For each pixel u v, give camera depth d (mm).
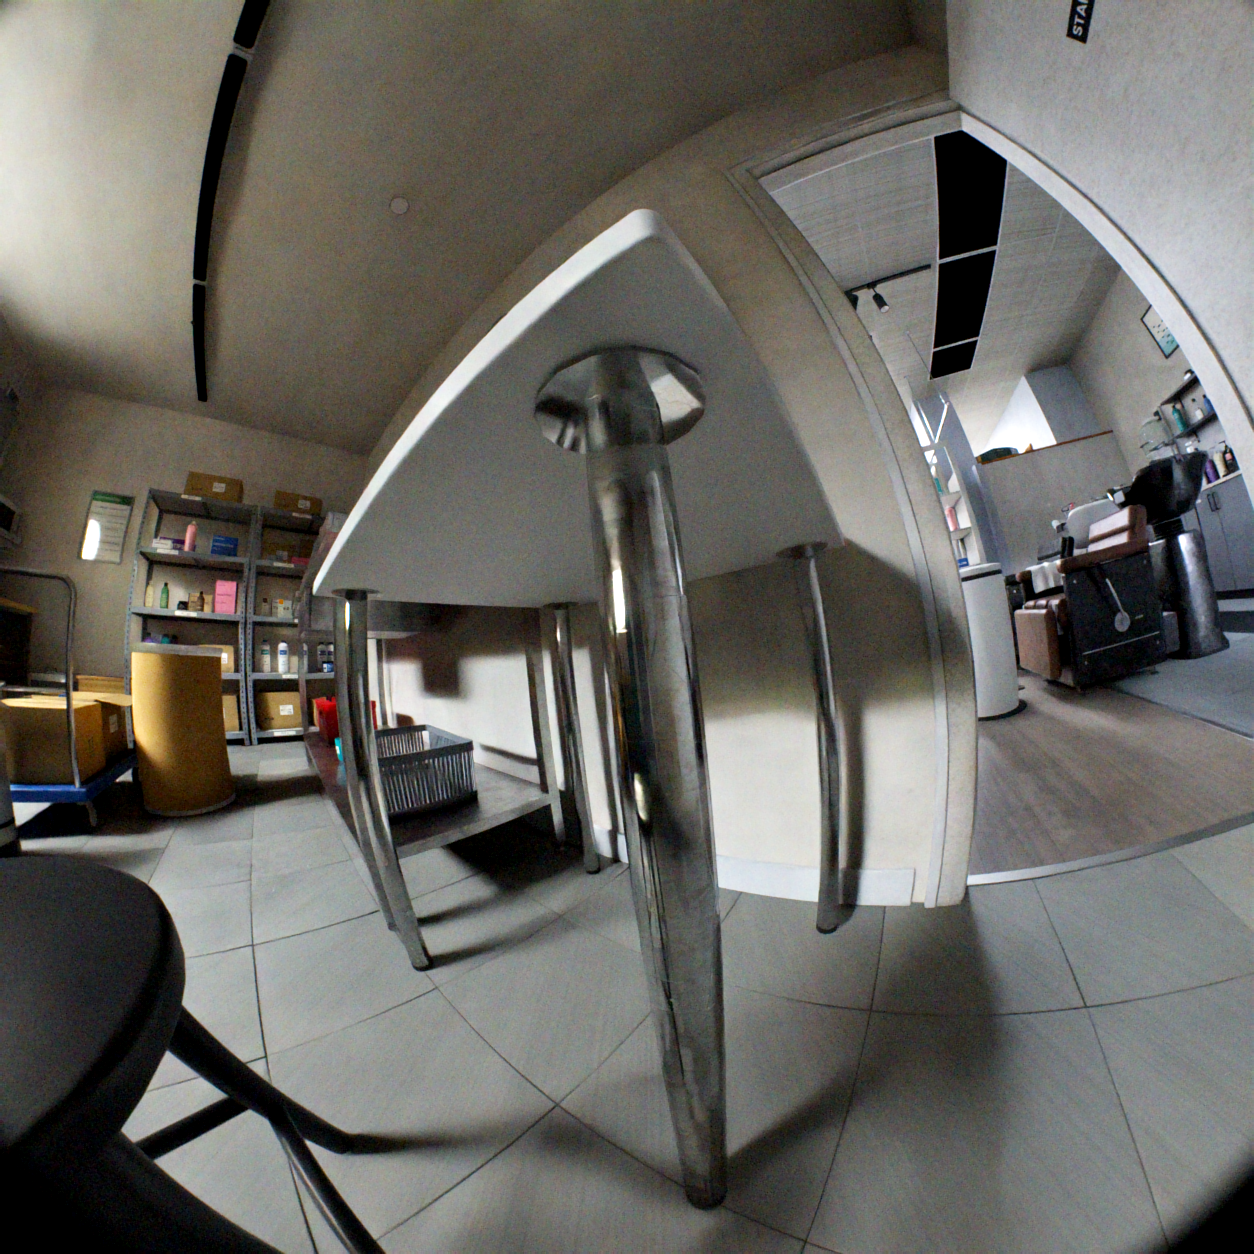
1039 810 440
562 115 775
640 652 133
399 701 1818
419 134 698
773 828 595
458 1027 247
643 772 126
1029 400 2616
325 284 1251
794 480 287
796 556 547
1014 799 531
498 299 1624
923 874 403
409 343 1917
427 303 1654
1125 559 698
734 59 528
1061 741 637
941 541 475
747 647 683
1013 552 2609
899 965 275
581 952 451
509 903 599
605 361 137
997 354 2358
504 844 883
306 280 1167
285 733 1765
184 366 1168
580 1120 126
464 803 786
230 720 1480
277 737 1862
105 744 419
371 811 417
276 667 2077
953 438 3123
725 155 796
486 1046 223
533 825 1000
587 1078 188
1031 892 263
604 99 722
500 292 1631
